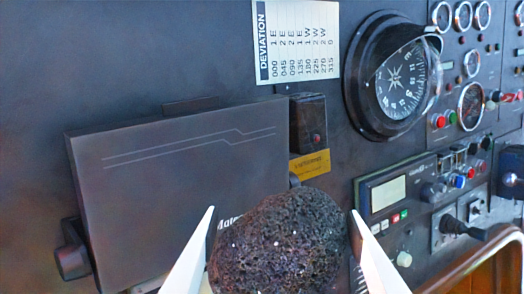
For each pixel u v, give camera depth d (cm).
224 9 49.5
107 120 43.0
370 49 63.8
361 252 20.8
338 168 67.4
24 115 38.2
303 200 21.4
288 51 56.6
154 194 40.2
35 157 39.3
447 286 94.5
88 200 36.2
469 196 99.1
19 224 39.4
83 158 34.9
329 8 60.1
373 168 73.5
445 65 81.8
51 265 41.9
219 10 49.1
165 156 39.8
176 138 40.1
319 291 21.8
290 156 60.2
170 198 41.5
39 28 37.8
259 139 46.9
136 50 43.7
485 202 105.5
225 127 43.4
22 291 40.5
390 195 73.2
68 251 37.8
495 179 106.6
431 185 78.9
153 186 39.9
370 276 19.0
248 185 47.7
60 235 41.9
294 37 56.8
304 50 58.4
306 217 21.0
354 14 63.8
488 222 109.4
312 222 20.8
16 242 39.5
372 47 64.0
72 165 35.5
